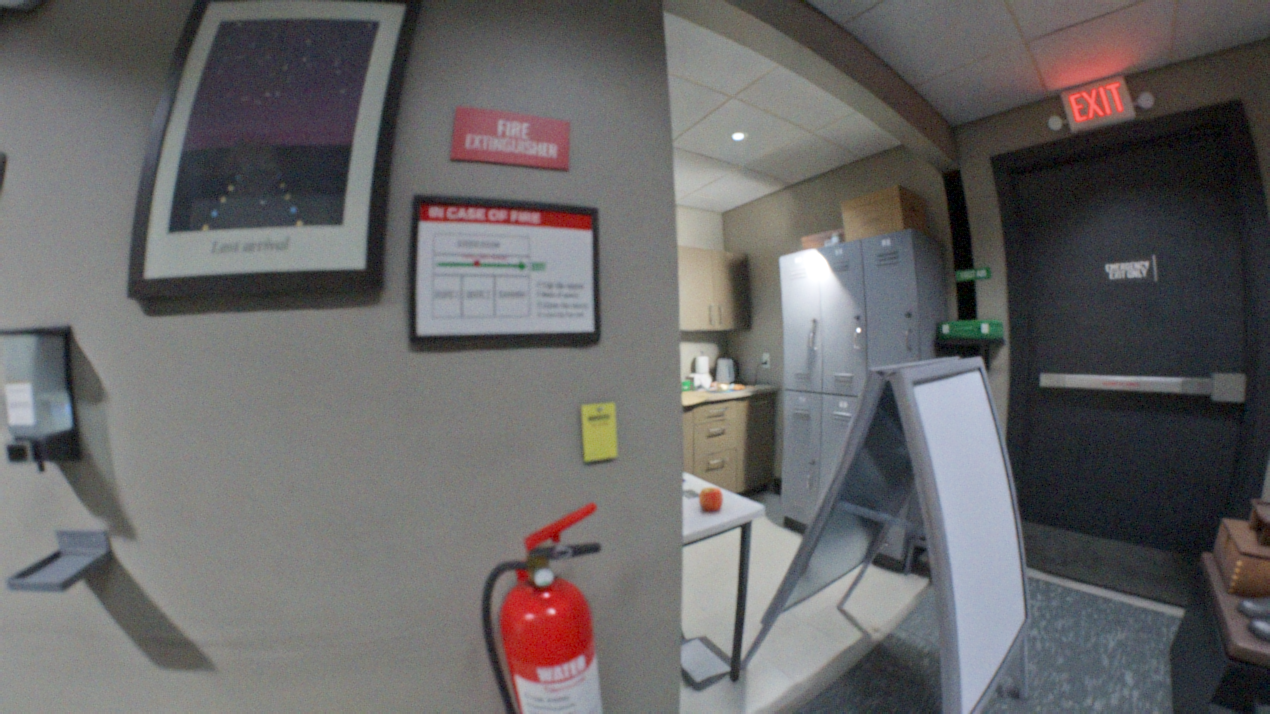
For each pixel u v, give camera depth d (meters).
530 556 0.511
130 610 0.272
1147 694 0.460
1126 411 1.031
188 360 0.364
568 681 0.467
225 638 0.354
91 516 0.258
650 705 0.733
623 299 0.696
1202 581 0.472
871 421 0.920
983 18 0.860
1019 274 1.446
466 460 0.570
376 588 0.492
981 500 0.817
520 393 0.612
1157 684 0.465
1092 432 1.175
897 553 1.678
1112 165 0.989
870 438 0.954
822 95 1.590
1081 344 1.235
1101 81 0.878
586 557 0.664
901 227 1.715
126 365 0.309
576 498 0.656
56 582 0.165
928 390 0.828
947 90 1.345
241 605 0.378
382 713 0.468
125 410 0.306
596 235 0.657
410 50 0.483
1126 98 0.803
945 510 0.717
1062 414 1.318
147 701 0.250
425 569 0.532
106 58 0.230
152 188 0.306
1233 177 0.516
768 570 1.942
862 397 0.860
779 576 1.869
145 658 0.268
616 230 0.688
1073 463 1.248
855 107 1.290
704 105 1.768
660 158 0.731
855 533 1.197
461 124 0.550
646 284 0.717
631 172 0.701
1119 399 1.064
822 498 0.962
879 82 1.220
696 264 3.007
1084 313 1.214
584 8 0.645
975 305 1.687
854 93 1.197
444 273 0.548
